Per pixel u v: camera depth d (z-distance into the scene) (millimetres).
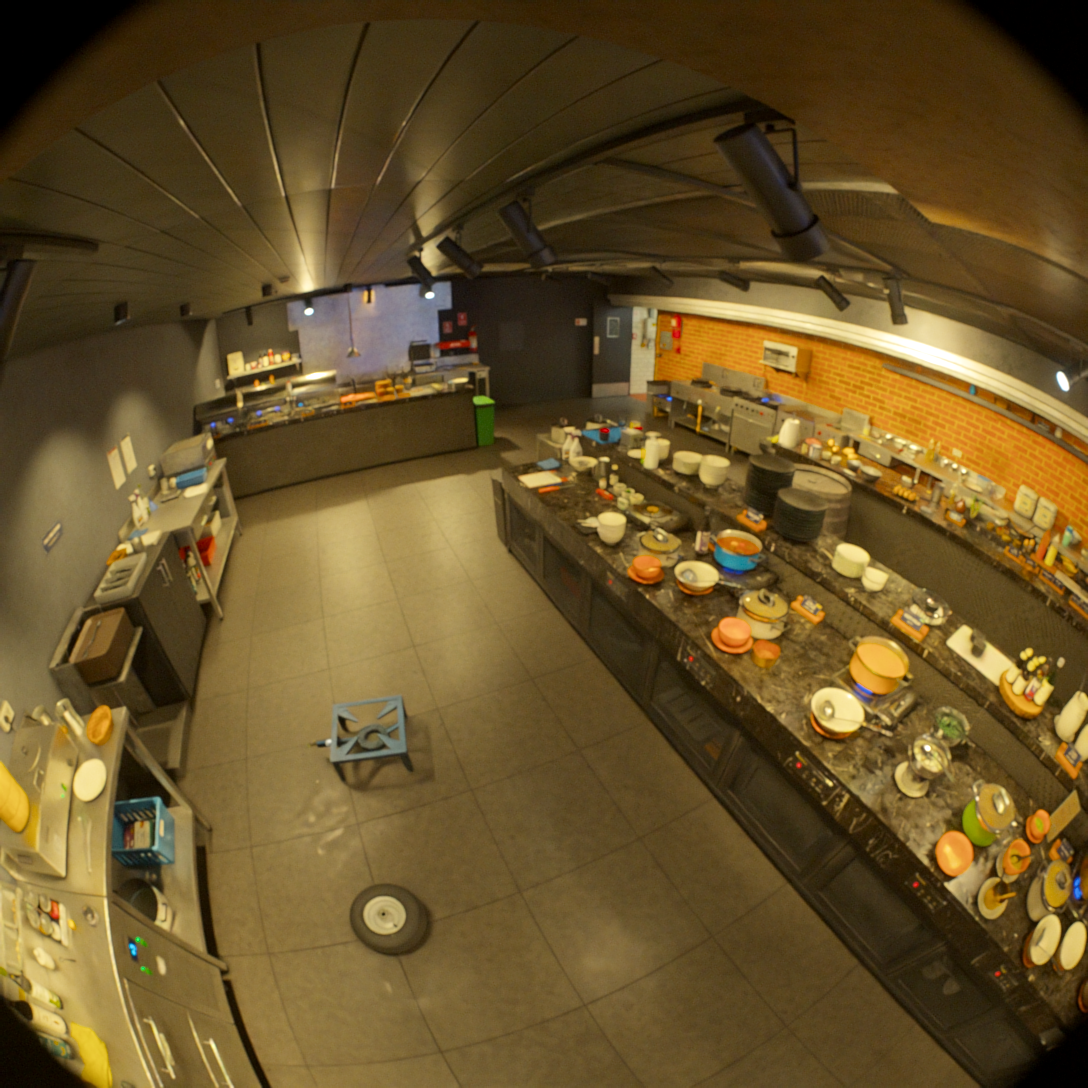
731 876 1725
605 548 2650
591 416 8213
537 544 3484
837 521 3081
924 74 102
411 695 2722
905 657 1527
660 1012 1203
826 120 321
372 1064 919
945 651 1497
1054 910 423
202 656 2875
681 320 7582
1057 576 1918
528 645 3129
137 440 2970
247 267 1956
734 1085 811
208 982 882
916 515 2818
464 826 1999
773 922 1489
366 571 3893
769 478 2365
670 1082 892
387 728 2494
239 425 5248
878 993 1000
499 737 2476
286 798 2020
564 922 1594
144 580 2125
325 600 3526
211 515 4092
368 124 569
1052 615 1823
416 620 3340
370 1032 1062
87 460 2061
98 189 293
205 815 1819
